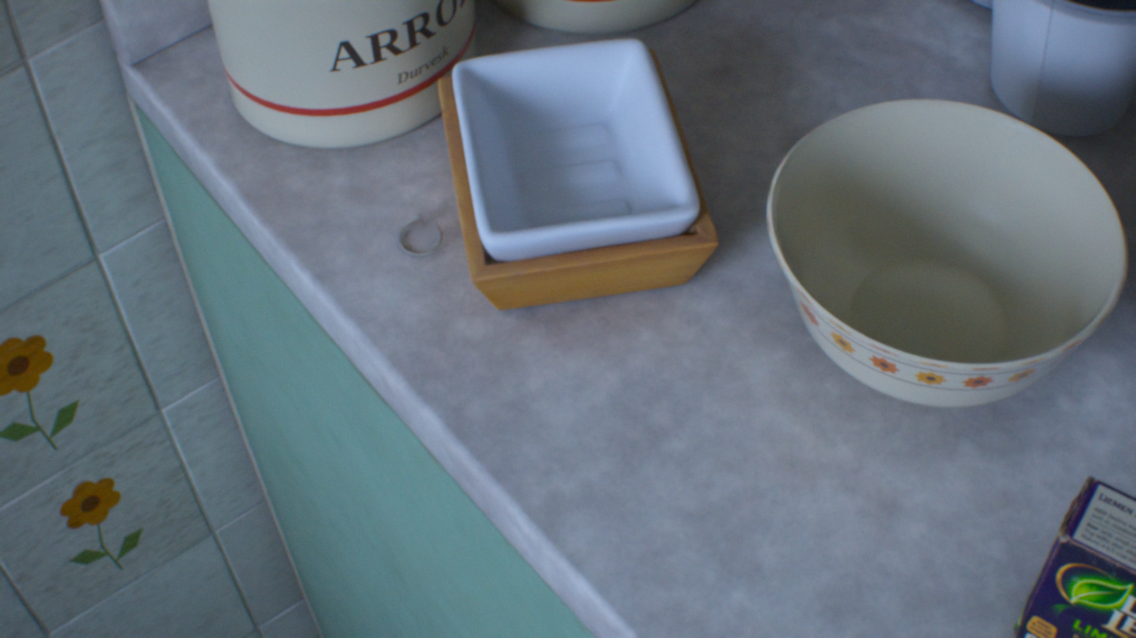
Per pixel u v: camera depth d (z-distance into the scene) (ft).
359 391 2.067
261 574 3.630
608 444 1.807
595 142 2.044
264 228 2.071
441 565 2.211
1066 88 2.058
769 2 2.364
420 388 1.872
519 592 1.913
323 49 2.005
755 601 1.658
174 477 3.177
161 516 3.229
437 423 1.838
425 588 2.404
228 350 2.808
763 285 1.965
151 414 3.005
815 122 2.171
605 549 1.711
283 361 2.409
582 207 1.952
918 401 1.711
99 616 3.299
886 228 1.942
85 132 2.434
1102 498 1.450
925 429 1.804
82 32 2.299
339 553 2.941
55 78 2.318
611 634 1.673
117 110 2.453
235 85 2.153
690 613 1.652
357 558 2.794
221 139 2.193
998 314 1.880
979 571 1.669
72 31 2.281
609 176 1.994
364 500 2.439
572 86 2.068
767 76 2.241
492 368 1.889
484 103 2.045
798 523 1.724
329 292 1.982
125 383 2.891
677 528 1.726
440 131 2.182
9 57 2.226
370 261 2.016
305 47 2.002
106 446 2.967
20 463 2.821
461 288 1.979
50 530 3.004
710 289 1.964
